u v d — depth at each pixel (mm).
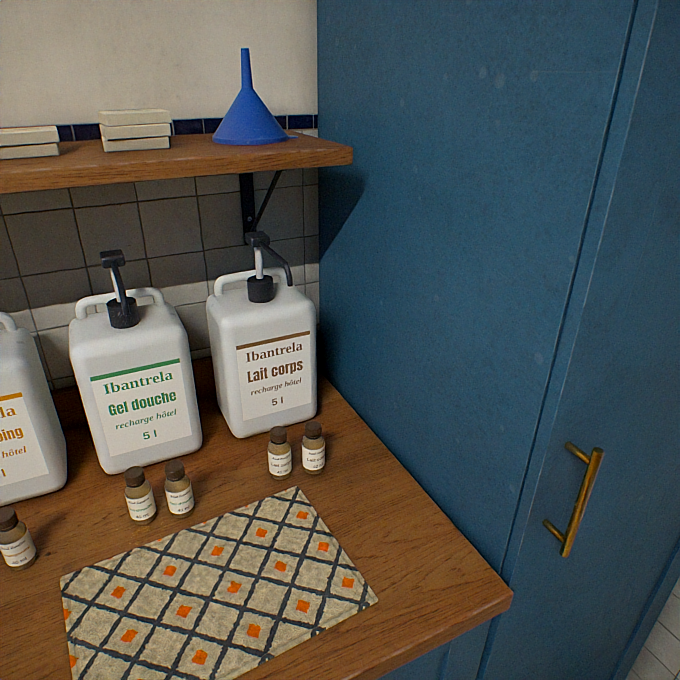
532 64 483
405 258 755
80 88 748
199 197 891
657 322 582
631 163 435
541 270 527
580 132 453
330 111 873
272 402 906
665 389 663
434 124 633
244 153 662
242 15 800
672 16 385
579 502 585
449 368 711
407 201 721
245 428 905
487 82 539
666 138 442
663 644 1136
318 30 851
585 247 477
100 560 696
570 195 476
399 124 699
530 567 695
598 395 577
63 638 598
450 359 705
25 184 566
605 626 994
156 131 682
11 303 829
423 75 632
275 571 680
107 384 755
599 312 508
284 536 732
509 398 612
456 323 676
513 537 662
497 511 677
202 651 584
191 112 829
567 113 460
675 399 690
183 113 824
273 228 977
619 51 405
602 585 880
